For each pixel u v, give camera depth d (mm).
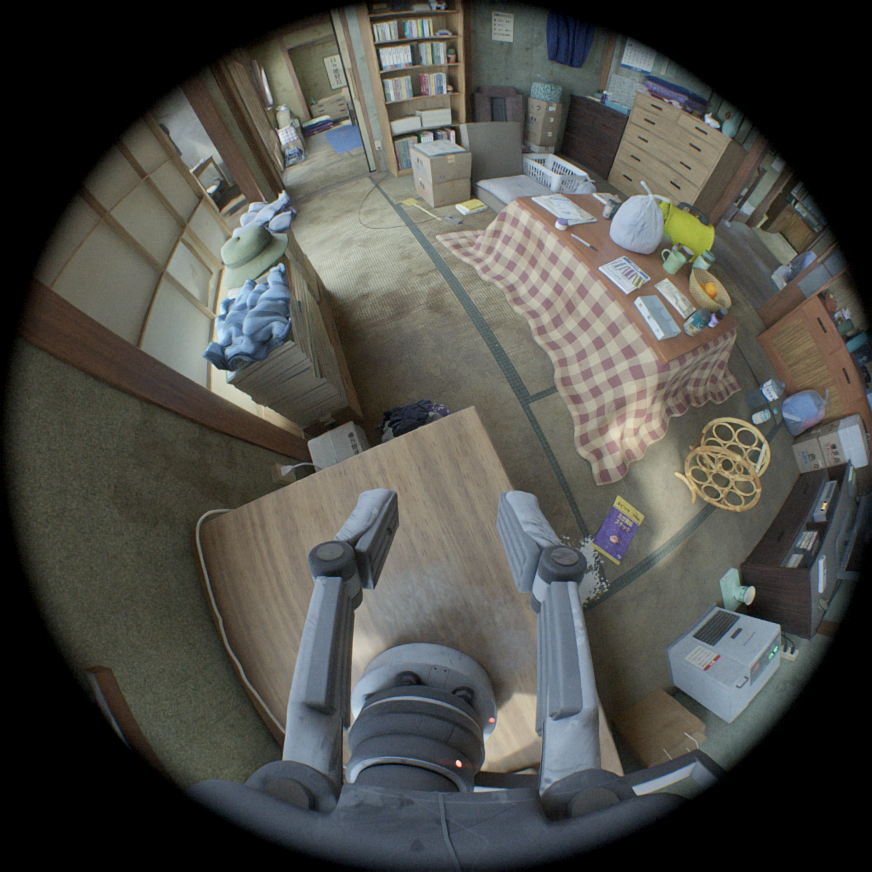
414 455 325
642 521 926
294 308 669
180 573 270
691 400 1017
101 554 147
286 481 708
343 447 931
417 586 285
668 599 815
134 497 236
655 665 727
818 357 629
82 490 146
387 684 212
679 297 737
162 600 213
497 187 1327
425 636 267
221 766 107
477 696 204
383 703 169
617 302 800
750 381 1046
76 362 150
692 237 1038
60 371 125
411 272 1326
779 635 335
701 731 338
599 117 1144
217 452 482
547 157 1424
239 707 215
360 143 2201
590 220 894
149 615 179
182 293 474
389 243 1418
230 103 583
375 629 272
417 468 321
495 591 278
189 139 1263
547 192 1308
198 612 265
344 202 1648
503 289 1231
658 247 860
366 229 1487
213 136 590
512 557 74
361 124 1288
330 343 1035
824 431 630
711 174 738
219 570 296
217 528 313
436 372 1150
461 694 199
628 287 774
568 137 1615
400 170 1666
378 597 283
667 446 998
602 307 873
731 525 856
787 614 424
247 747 167
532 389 1104
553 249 953
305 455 923
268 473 664
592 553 910
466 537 297
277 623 275
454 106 1234
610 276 789
